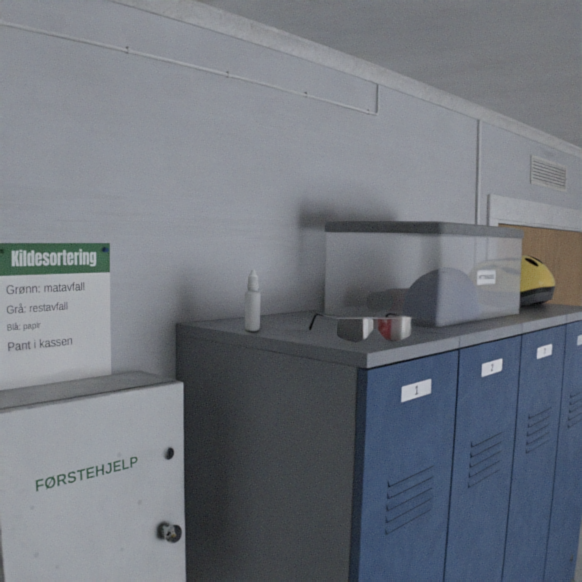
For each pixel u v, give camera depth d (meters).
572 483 1.738
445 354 1.131
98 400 0.998
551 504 1.627
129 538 1.055
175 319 1.264
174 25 1.205
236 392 1.153
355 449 0.985
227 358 1.165
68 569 0.972
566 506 1.719
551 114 2.116
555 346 1.537
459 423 1.192
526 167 2.427
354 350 0.985
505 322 1.382
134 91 1.154
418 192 1.868
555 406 1.573
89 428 0.989
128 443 1.044
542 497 1.566
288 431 1.074
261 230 1.417
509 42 1.379
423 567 1.141
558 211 2.671
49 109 1.036
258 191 1.402
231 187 1.345
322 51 1.480
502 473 1.363
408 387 1.049
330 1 1.186
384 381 0.997
